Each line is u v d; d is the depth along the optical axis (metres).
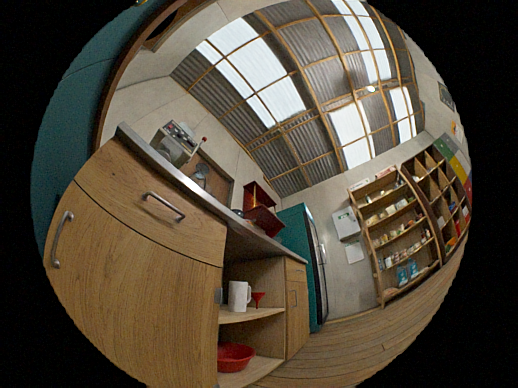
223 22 0.709
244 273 0.936
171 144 0.655
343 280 1.466
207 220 0.444
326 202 2.454
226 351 0.415
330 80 1.541
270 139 2.533
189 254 0.332
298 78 1.595
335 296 1.381
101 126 0.250
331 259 1.798
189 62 1.274
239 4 0.398
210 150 1.619
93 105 0.149
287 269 0.801
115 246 0.173
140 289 0.175
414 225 0.871
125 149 0.259
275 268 0.829
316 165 2.705
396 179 1.547
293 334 0.513
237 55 1.299
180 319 0.204
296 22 0.752
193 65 1.333
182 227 0.352
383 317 0.433
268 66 1.457
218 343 0.459
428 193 0.877
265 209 1.576
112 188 0.208
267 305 0.681
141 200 0.272
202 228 0.412
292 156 2.685
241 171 2.105
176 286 0.253
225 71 1.493
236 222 0.531
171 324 0.177
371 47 0.645
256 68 1.487
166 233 0.302
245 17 0.746
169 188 0.362
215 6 0.332
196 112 1.644
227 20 0.692
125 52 0.097
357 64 1.128
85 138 0.204
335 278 1.567
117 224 0.197
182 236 0.340
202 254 0.369
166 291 0.224
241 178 2.017
